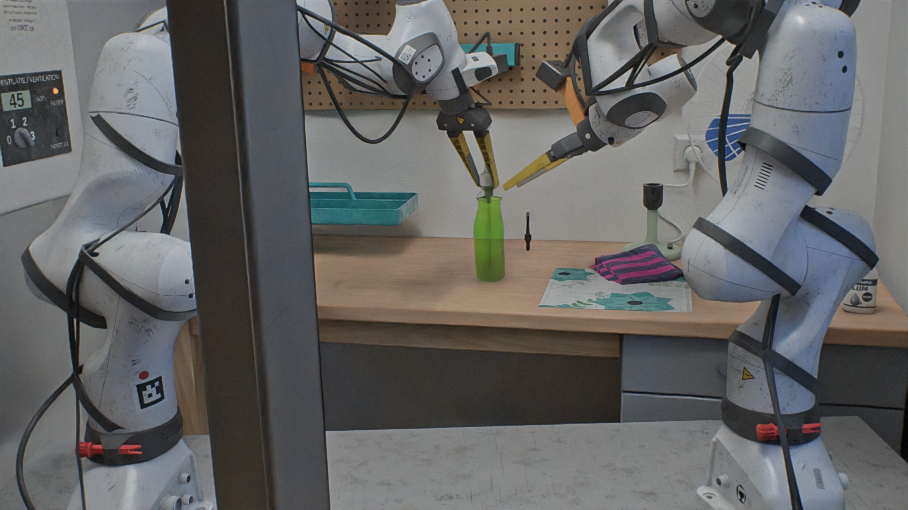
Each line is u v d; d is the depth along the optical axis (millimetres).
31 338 2342
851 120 1923
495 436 1441
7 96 1695
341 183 2069
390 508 1238
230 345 248
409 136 2147
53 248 1137
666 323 1555
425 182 2165
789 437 1146
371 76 1528
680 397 1600
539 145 2083
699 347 1570
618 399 2190
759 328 1177
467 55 1643
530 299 1685
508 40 2020
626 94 1445
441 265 1933
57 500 1285
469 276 1845
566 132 2063
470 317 1632
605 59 1465
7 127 1699
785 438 1085
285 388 223
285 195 219
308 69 2091
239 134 198
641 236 2082
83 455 1145
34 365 2356
